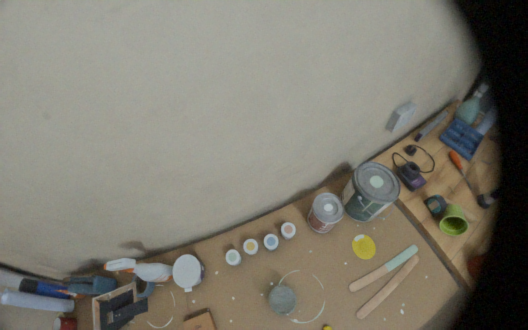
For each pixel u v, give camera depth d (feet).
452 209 0.893
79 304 1.746
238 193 1.550
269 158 1.306
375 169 1.311
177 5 0.503
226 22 0.591
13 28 0.324
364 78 0.958
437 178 1.269
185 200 1.403
